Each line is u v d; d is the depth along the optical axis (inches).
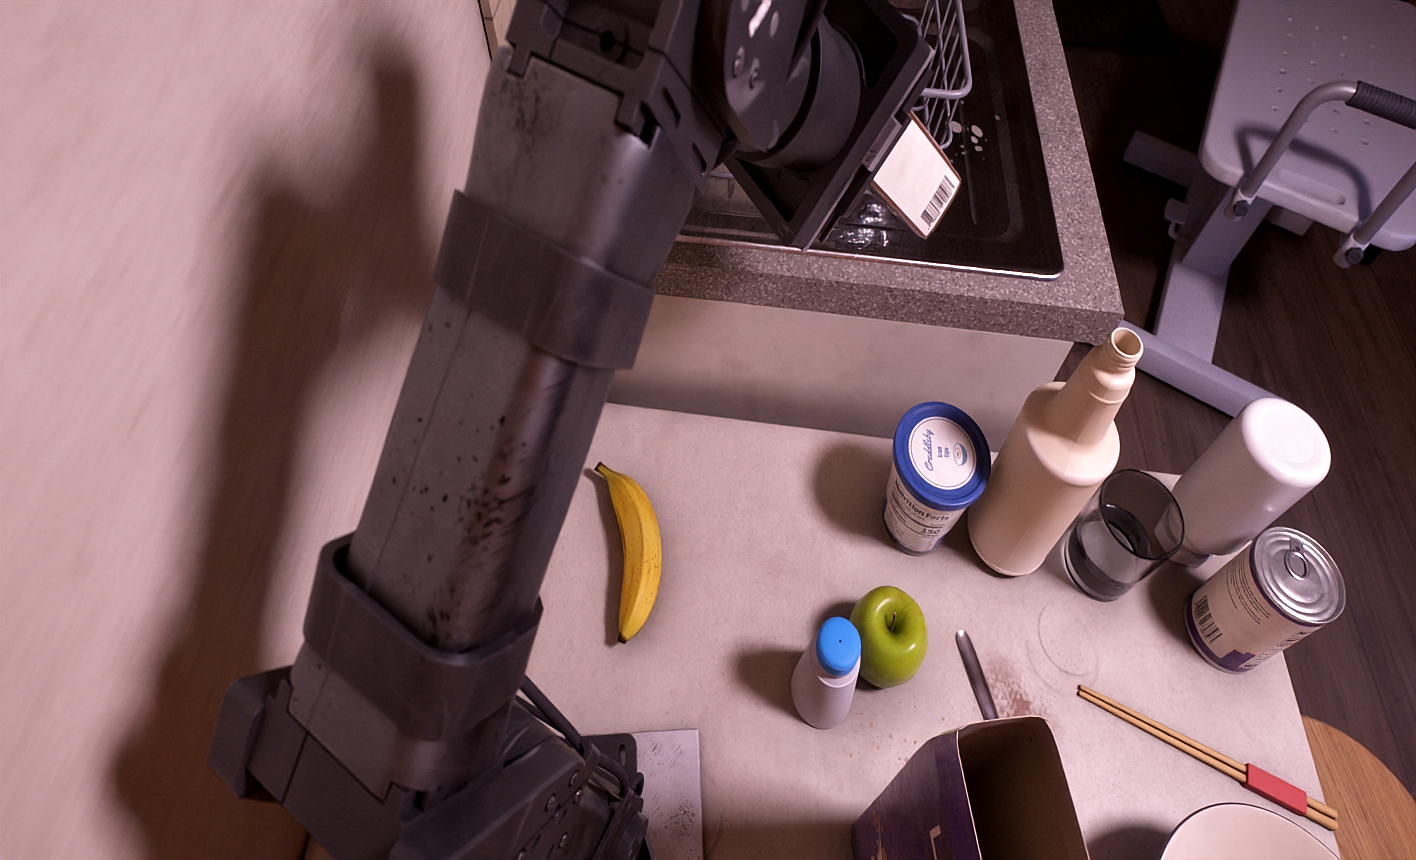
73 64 9.04
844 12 13.57
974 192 29.32
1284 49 59.77
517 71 7.57
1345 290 73.66
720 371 32.01
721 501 30.61
